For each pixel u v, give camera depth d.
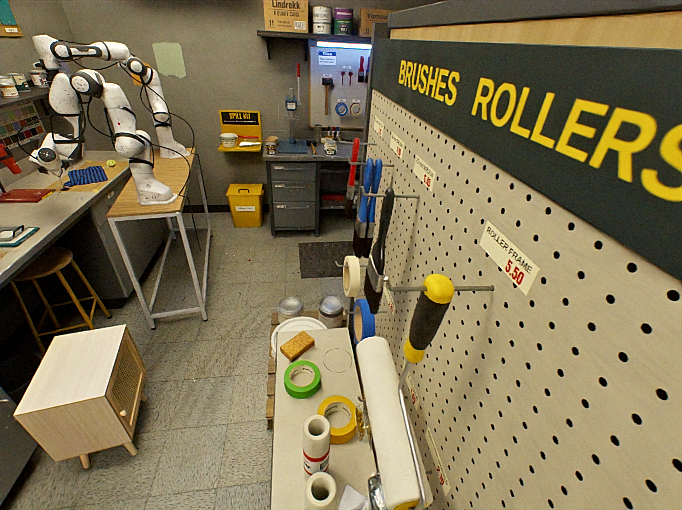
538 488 0.278
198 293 2.229
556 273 0.251
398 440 0.424
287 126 3.399
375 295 0.582
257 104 3.246
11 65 2.147
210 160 3.486
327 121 3.399
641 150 0.183
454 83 0.390
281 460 0.849
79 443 1.397
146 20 2.772
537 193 0.268
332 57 3.083
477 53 0.340
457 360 0.412
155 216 1.863
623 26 0.224
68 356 1.437
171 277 2.785
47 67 2.028
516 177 0.293
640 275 0.190
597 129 0.209
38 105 2.365
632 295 0.195
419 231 0.525
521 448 0.297
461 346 0.401
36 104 2.347
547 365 0.263
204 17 2.813
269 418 1.699
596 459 0.222
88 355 1.447
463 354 0.397
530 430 0.285
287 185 3.097
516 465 0.305
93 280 2.284
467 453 0.395
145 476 1.543
